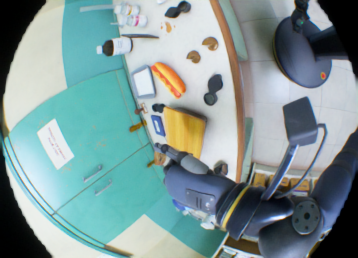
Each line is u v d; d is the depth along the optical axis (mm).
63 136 294
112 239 403
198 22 207
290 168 843
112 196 476
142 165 641
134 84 512
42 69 163
